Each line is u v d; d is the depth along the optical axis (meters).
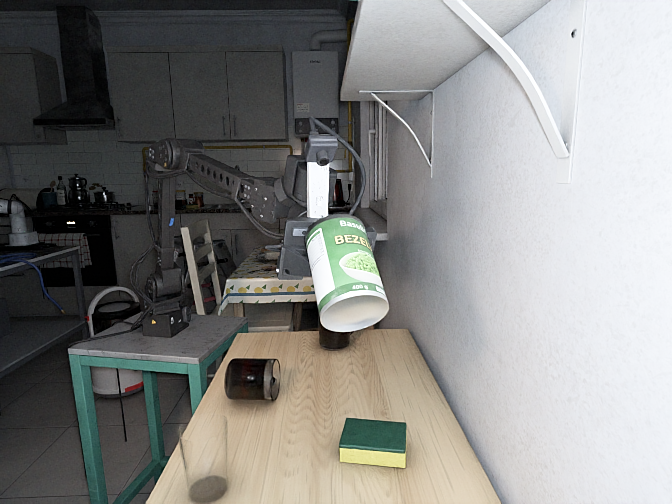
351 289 0.407
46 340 2.499
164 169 0.997
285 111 3.639
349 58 0.658
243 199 0.757
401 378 0.894
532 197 0.490
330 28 3.754
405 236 1.275
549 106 0.449
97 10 3.567
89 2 3.401
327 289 0.419
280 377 0.907
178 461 0.646
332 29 3.756
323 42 3.619
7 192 3.701
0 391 2.366
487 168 0.623
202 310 2.004
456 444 0.675
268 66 3.489
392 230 1.521
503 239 0.572
